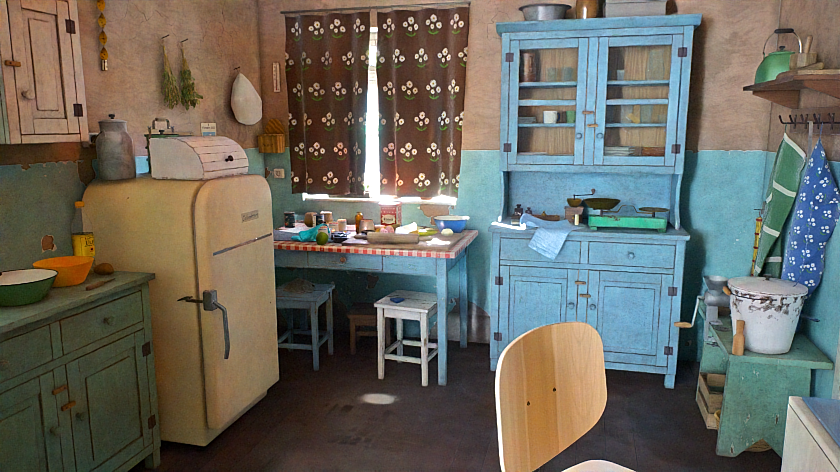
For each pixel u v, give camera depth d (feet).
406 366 12.238
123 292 7.859
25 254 8.197
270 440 9.383
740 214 11.803
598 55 11.096
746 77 11.411
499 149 12.772
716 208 11.894
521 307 11.646
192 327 8.597
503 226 11.631
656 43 10.824
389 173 13.375
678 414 10.192
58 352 6.917
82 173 9.081
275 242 11.720
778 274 10.109
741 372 8.669
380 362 11.574
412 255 10.933
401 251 10.975
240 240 9.105
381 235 11.220
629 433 9.571
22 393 6.490
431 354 11.536
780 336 8.186
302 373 11.905
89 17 9.075
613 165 11.360
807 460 4.540
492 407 10.459
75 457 7.217
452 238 11.715
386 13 12.830
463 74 12.478
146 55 10.279
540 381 4.935
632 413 10.231
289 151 13.759
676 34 10.725
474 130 12.837
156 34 10.494
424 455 8.949
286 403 10.627
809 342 8.713
